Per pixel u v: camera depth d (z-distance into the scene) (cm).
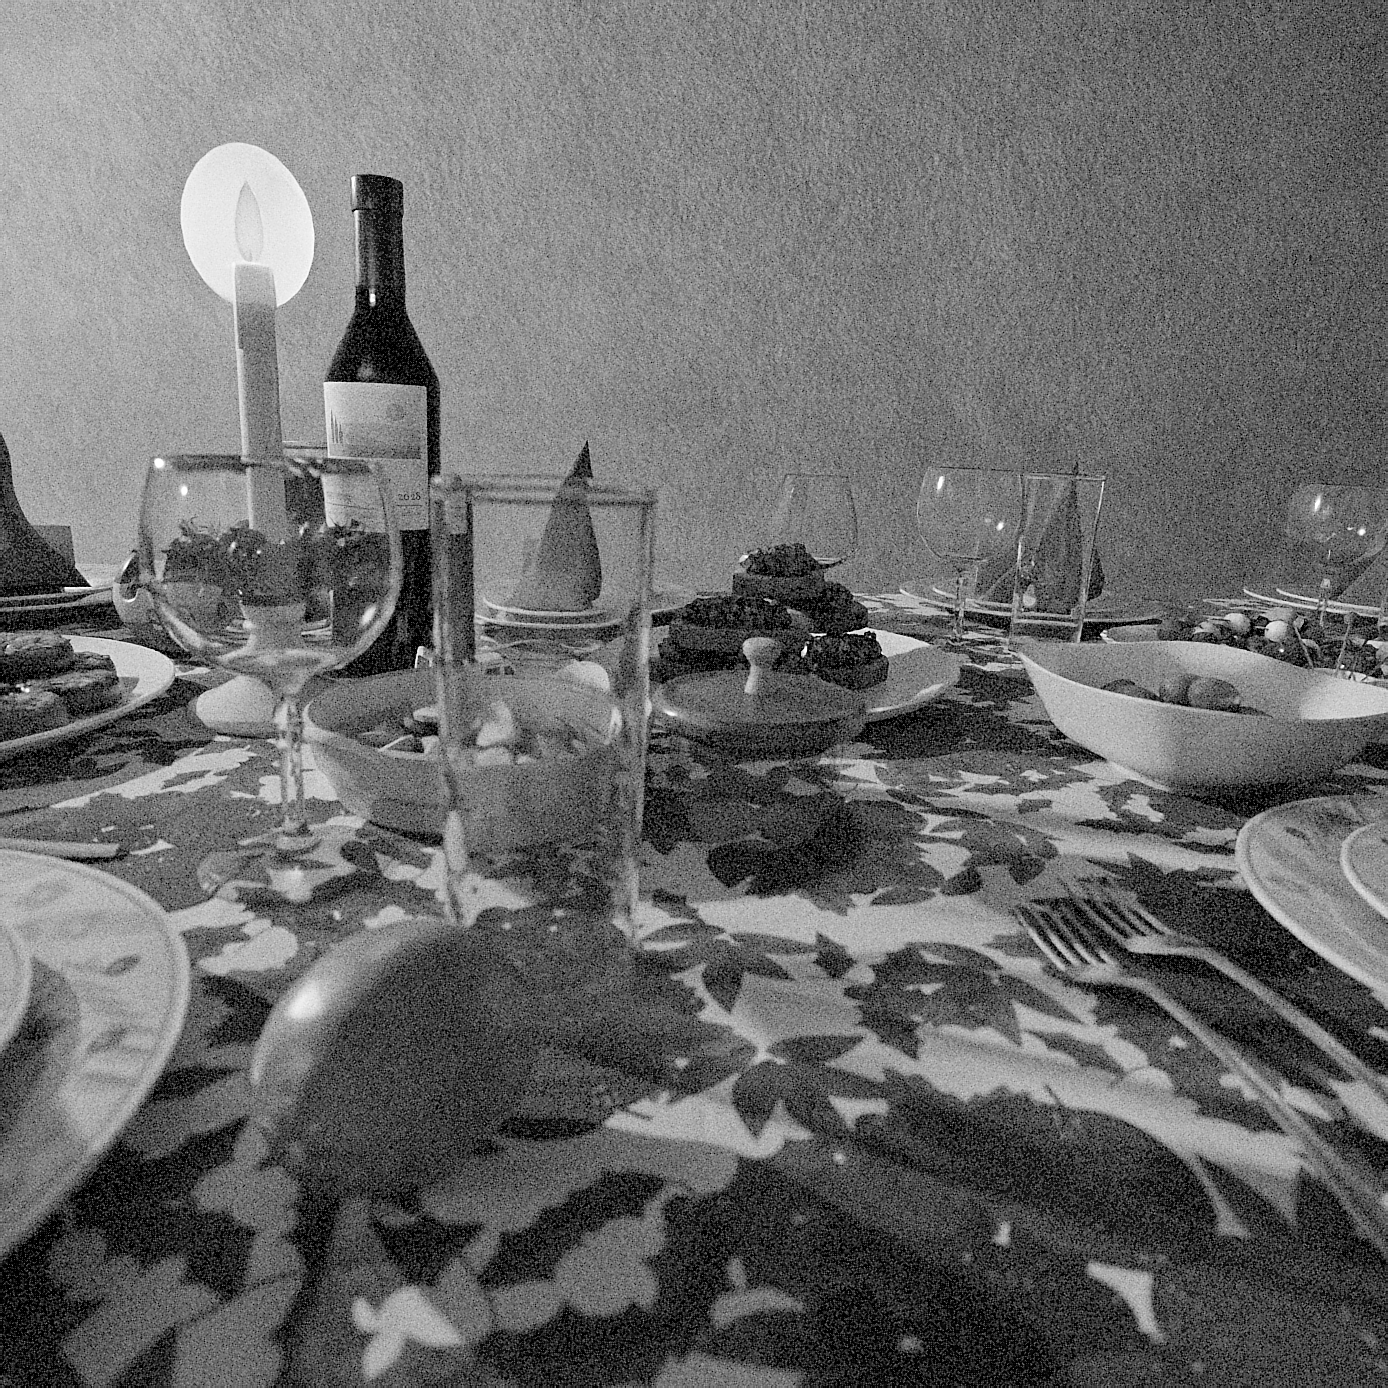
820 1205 21.7
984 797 48.1
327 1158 18.9
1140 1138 24.2
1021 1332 18.7
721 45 153.3
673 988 30.1
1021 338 174.7
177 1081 24.8
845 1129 24.2
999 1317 19.0
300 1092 18.9
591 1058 26.5
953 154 164.2
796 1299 19.2
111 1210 20.6
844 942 33.4
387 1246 20.1
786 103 157.3
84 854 36.9
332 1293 18.9
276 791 44.9
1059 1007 30.0
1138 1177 22.9
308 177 147.6
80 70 138.6
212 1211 20.7
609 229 157.4
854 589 181.2
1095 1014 29.6
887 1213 21.5
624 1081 25.6
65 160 141.2
